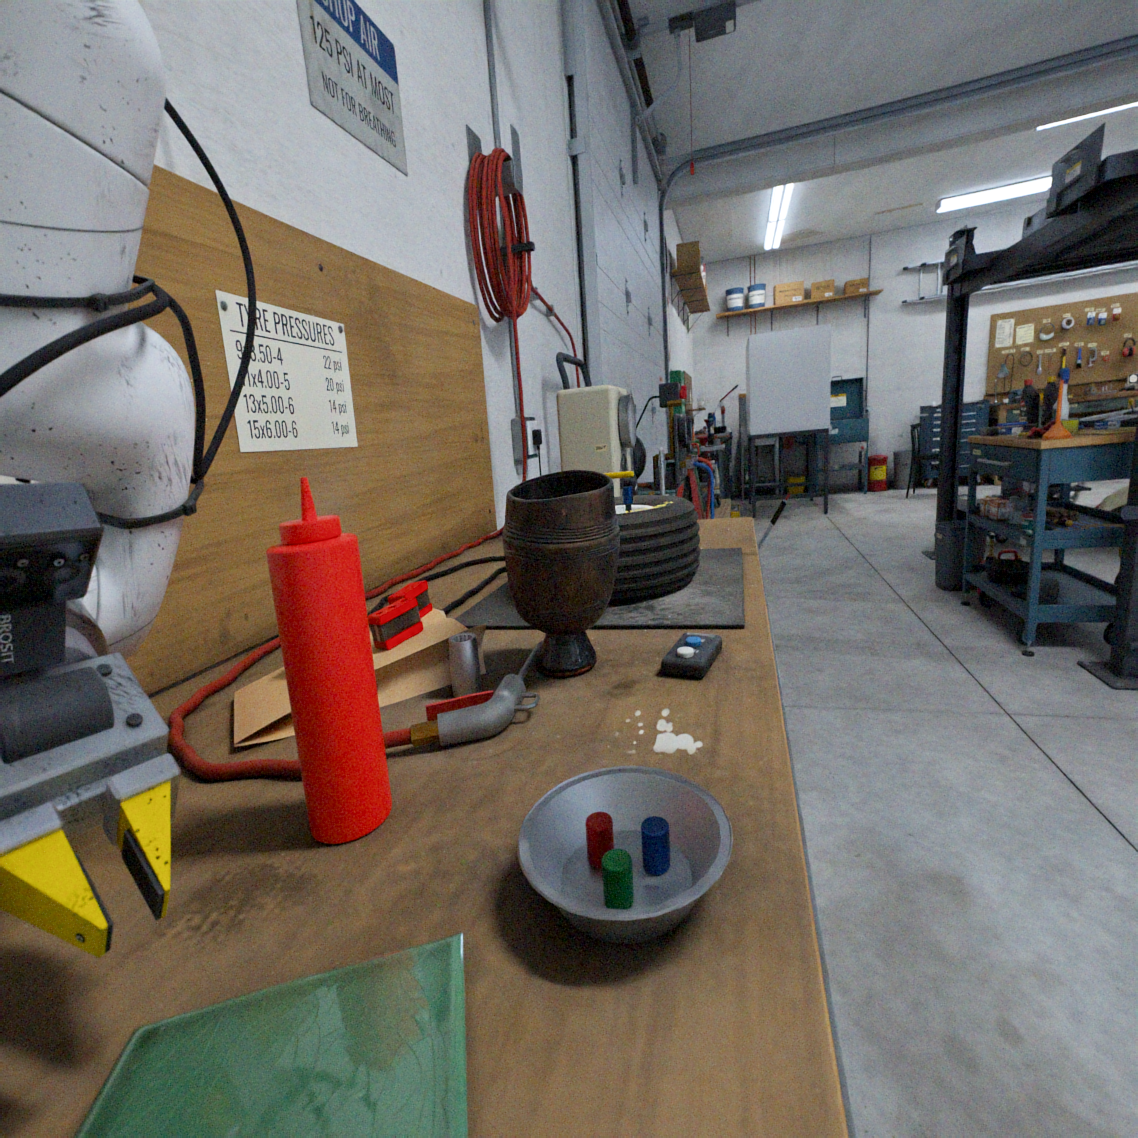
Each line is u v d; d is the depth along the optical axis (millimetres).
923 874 1602
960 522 3983
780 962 262
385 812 390
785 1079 216
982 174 6694
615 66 3200
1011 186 7113
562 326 2252
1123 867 1573
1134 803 1803
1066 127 5778
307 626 345
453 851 355
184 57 743
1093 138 2511
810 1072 217
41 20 237
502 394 1732
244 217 798
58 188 253
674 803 346
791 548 5609
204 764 466
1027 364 8209
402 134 1218
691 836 328
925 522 6177
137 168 278
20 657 251
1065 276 7854
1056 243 3070
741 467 9109
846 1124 204
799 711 2544
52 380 269
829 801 1939
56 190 253
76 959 306
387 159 1164
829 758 2178
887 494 8334
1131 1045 1161
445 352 1348
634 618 739
